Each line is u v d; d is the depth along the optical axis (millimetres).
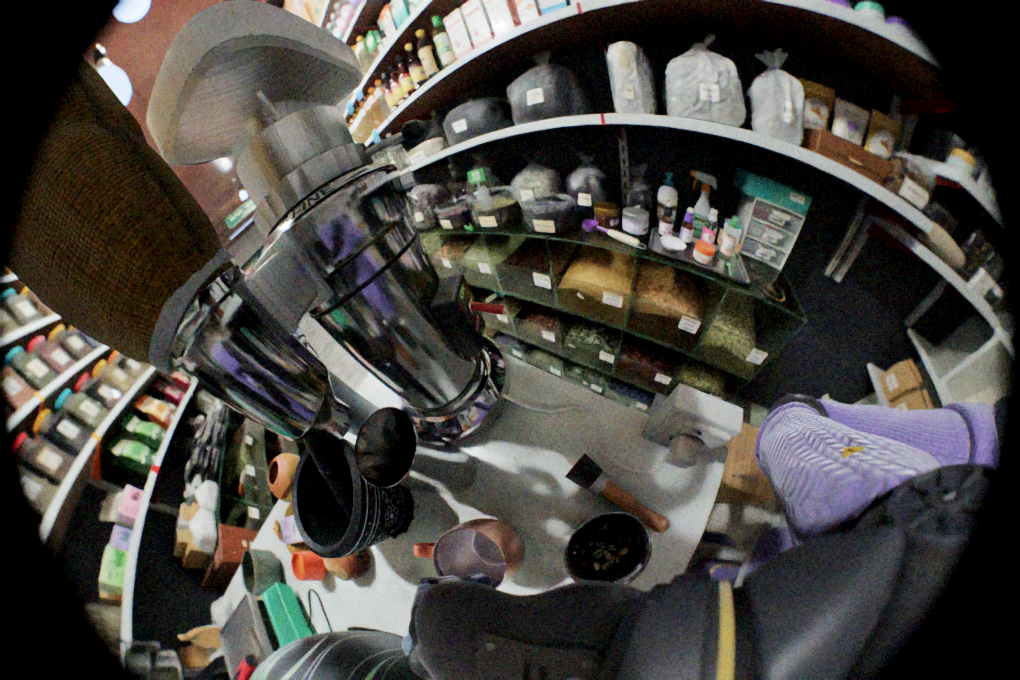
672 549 133
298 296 98
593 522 187
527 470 275
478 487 271
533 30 185
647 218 494
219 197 1039
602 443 268
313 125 66
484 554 192
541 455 286
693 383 664
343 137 95
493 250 1020
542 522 218
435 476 192
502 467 286
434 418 298
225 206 1365
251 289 62
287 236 81
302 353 94
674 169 475
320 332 2831
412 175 147
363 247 129
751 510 418
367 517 149
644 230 520
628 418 284
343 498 183
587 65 327
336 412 120
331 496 208
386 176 125
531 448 297
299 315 98
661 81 254
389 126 680
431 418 299
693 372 684
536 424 320
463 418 297
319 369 106
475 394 310
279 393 71
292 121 52
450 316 219
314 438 179
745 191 263
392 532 192
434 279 221
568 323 1077
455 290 216
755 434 449
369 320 166
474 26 200
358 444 183
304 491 173
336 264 119
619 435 272
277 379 70
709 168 379
